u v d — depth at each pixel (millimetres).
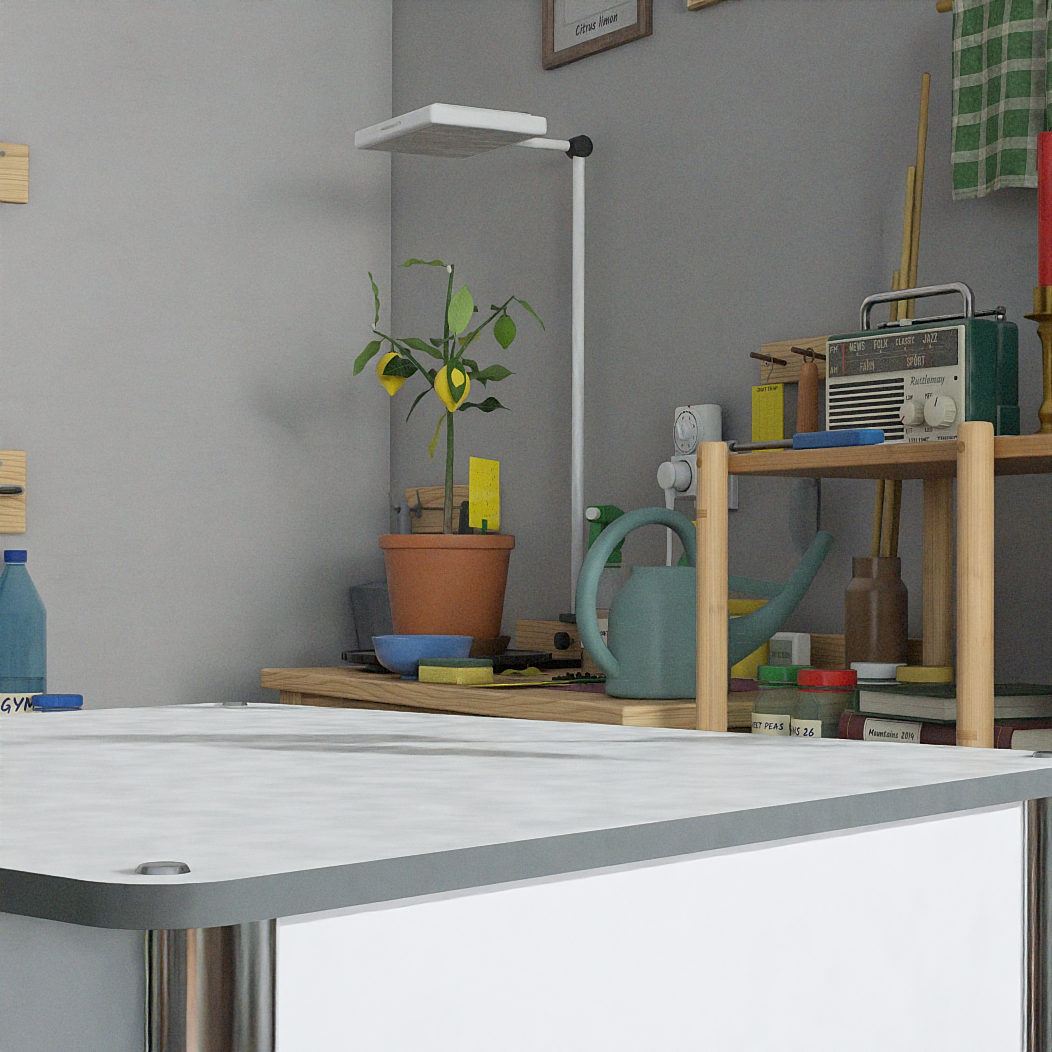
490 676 2658
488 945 560
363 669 3005
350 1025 524
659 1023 612
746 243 2827
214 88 3506
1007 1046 755
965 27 2374
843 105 2665
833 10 2682
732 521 2846
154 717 970
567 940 583
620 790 667
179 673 3467
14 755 777
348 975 523
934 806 691
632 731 901
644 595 2373
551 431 3223
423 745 828
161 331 3458
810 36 2720
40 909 483
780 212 2768
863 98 2633
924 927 715
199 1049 483
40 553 3359
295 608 3565
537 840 550
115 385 3421
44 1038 513
